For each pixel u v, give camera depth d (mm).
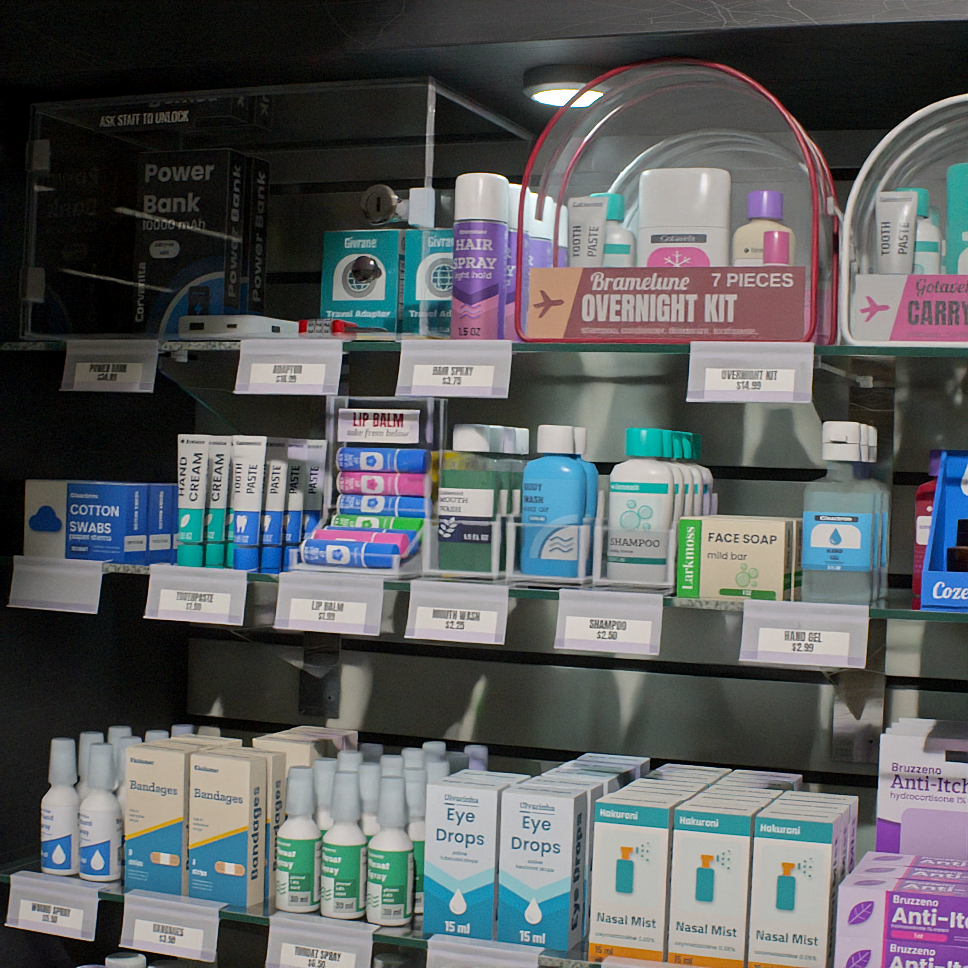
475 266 1134
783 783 1182
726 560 1073
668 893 1090
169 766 1214
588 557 1138
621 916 1093
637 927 1089
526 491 1124
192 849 1208
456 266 1142
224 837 1197
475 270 1134
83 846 1241
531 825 1117
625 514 1098
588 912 1148
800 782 1212
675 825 1081
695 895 1076
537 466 1121
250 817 1192
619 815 1094
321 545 1175
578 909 1127
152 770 1220
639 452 1097
